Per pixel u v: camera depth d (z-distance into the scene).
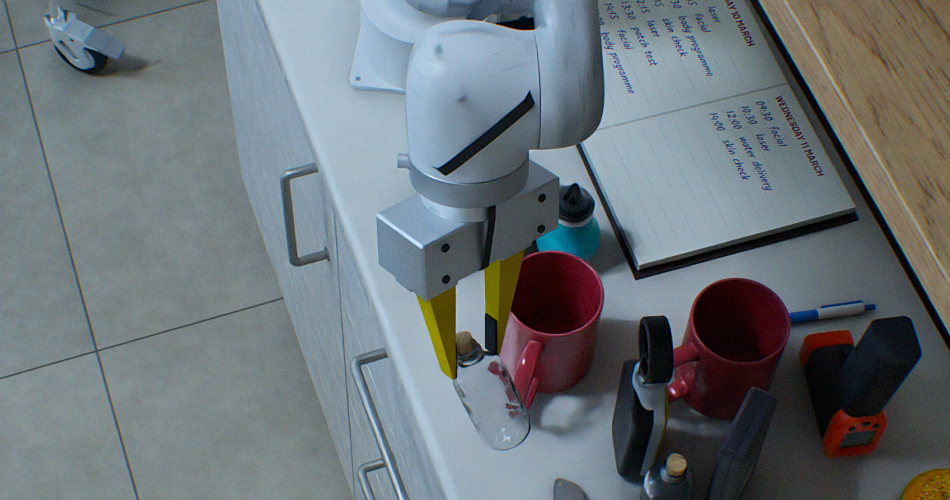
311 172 1.639
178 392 2.404
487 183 1.055
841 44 0.982
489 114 1.023
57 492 2.314
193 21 2.769
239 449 2.359
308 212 1.840
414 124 1.045
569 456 1.376
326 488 2.332
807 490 1.366
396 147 1.536
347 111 1.556
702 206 1.495
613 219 1.499
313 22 1.611
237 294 2.494
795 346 1.438
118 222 2.554
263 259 2.528
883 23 0.992
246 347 2.447
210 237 2.545
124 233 2.544
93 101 2.675
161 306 2.478
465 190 1.056
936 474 1.347
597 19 1.046
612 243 1.488
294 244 1.735
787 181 1.513
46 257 2.517
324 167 1.526
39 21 2.760
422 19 1.508
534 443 1.382
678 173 1.515
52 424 2.369
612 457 1.377
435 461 1.375
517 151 1.054
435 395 1.402
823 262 1.485
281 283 2.362
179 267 2.515
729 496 1.293
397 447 1.675
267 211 2.272
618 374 1.418
